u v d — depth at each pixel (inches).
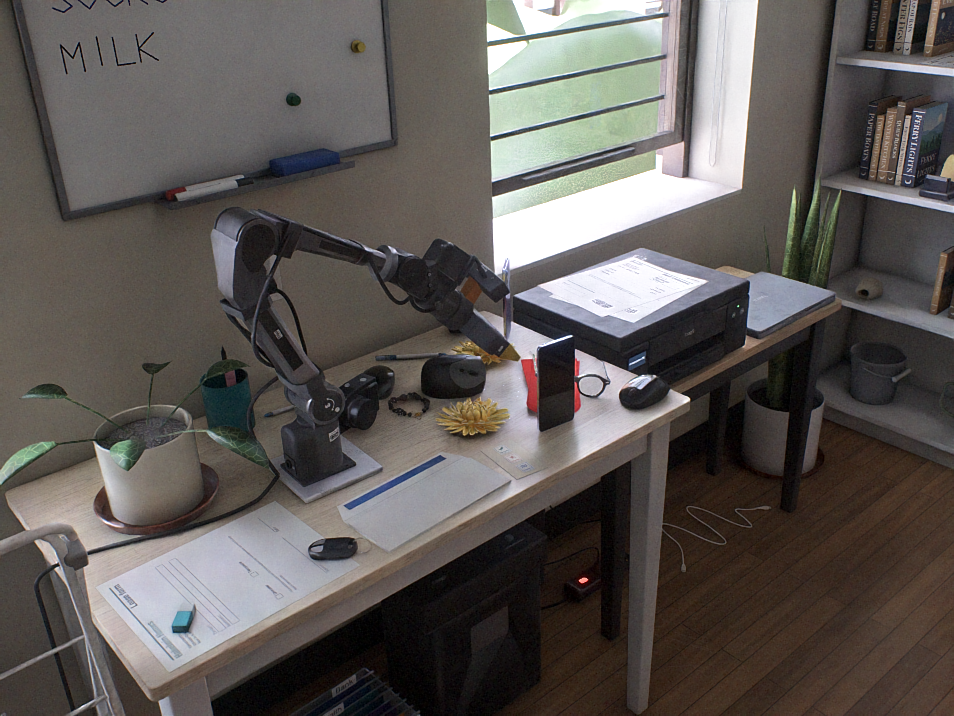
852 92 106.96
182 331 63.88
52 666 65.37
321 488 56.72
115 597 49.05
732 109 99.64
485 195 77.99
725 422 106.23
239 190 60.14
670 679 81.16
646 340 73.70
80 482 59.02
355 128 67.52
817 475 107.97
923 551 95.18
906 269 116.06
